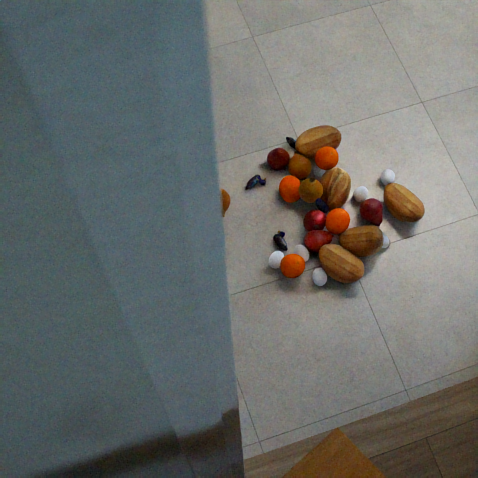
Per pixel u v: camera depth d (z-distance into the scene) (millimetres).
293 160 2703
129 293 830
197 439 1515
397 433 2407
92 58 500
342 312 2562
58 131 554
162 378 1114
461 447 2387
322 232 2603
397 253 2640
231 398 1396
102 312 892
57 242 722
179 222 730
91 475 1575
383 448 2390
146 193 667
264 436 2409
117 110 556
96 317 898
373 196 2723
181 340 1004
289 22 3017
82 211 657
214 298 964
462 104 2866
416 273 2611
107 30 482
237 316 2560
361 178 2750
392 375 2478
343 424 2420
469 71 2924
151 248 757
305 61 2945
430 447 2388
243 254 2644
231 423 1563
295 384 2471
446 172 2757
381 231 2556
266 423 2424
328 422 2423
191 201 739
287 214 2699
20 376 980
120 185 642
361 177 2752
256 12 3038
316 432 2412
